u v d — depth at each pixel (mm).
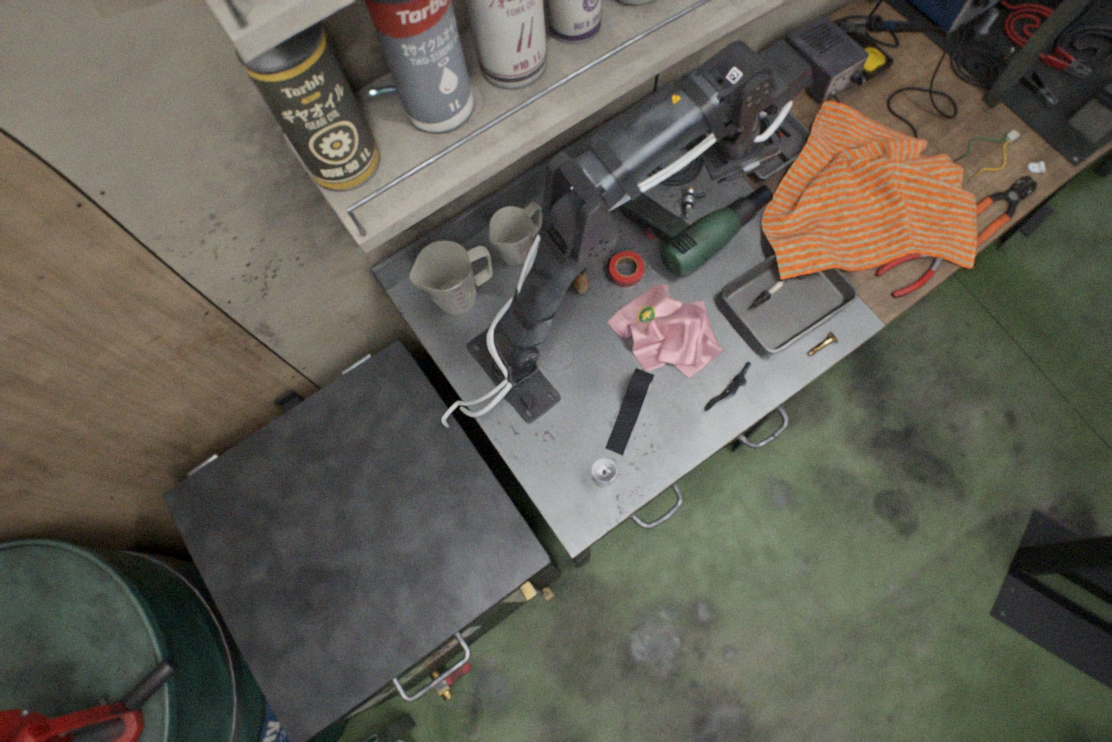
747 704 1730
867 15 1367
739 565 1840
